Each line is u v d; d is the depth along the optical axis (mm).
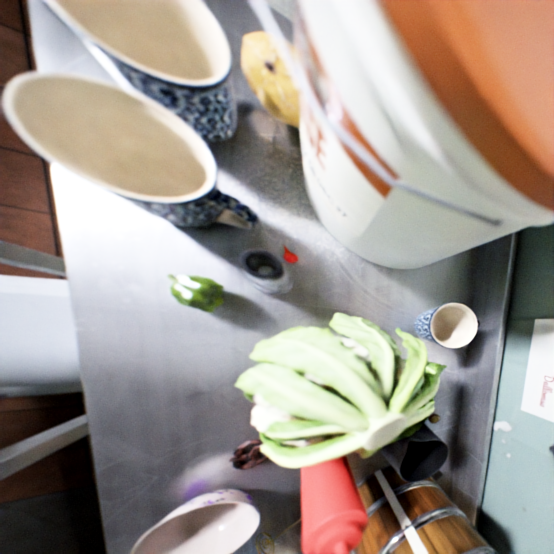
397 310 351
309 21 105
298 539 330
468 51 74
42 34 164
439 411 434
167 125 155
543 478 340
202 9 149
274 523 308
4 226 617
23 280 574
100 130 154
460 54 74
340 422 163
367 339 209
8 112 120
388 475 368
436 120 101
